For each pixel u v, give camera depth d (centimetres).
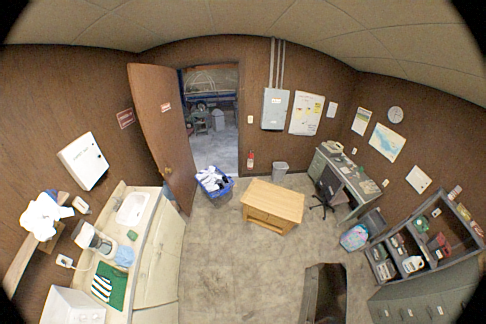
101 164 57.9
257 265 114.6
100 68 40.8
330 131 189.0
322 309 43.2
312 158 228.3
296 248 127.8
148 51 84.2
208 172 187.7
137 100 61.5
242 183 228.1
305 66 118.5
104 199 64.1
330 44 70.4
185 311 61.4
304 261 111.4
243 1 34.1
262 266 113.2
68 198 27.7
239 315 64.4
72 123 30.8
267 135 187.2
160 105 94.0
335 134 193.6
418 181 41.4
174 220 118.3
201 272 104.7
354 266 84.3
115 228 58.4
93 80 38.9
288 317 57.0
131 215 82.7
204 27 68.7
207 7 38.0
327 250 116.5
